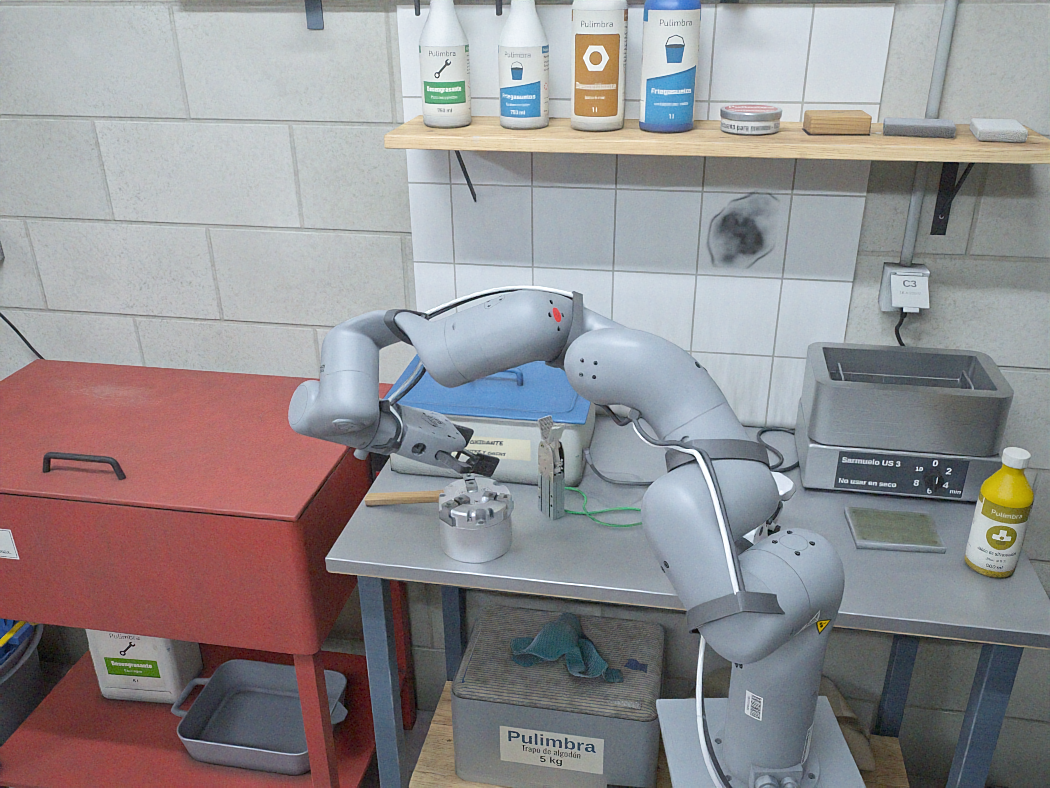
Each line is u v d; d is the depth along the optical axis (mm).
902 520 1463
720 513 895
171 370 1926
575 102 1460
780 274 1641
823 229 1593
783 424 1764
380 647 1525
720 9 1475
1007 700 1344
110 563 1538
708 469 920
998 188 1521
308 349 1893
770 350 1705
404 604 2080
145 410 1759
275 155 1725
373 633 1515
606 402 1013
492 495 1393
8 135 1809
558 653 1761
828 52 1473
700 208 1616
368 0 1575
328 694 2054
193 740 1861
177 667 2022
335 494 1581
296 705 2040
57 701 2067
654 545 942
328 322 1857
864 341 1672
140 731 1984
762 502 949
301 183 1740
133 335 1957
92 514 1499
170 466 1565
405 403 1583
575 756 1771
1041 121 1467
